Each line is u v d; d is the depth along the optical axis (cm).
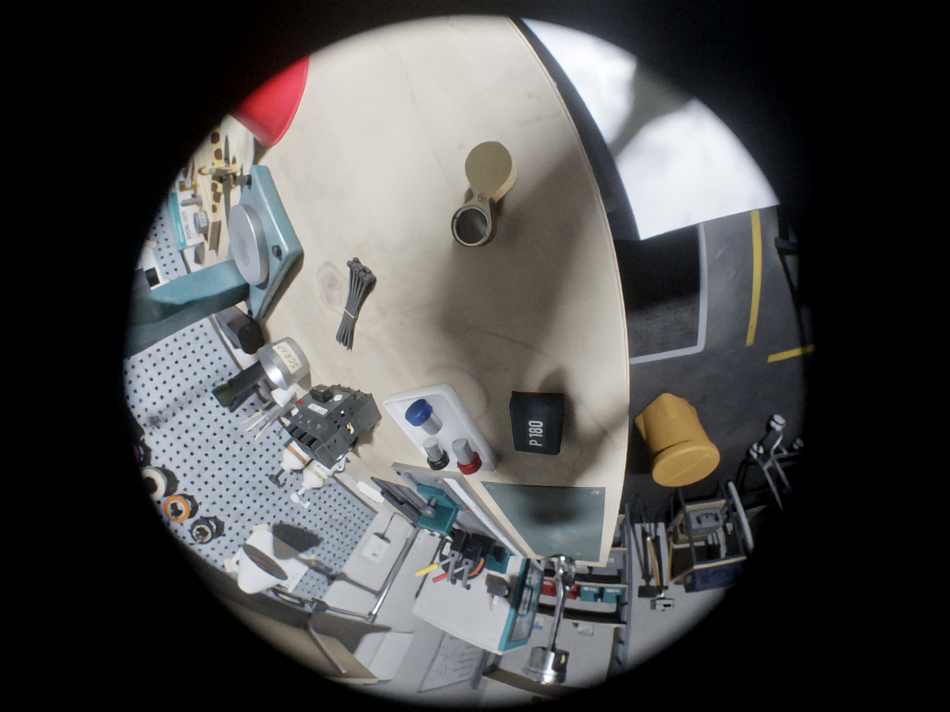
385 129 9.7
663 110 8.6
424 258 14.3
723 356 72.8
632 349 92.0
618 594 100.3
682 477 74.5
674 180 12.0
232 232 15.6
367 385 25.9
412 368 20.9
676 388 92.1
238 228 14.9
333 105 8.9
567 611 122.0
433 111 8.5
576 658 81.8
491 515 35.0
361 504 63.2
